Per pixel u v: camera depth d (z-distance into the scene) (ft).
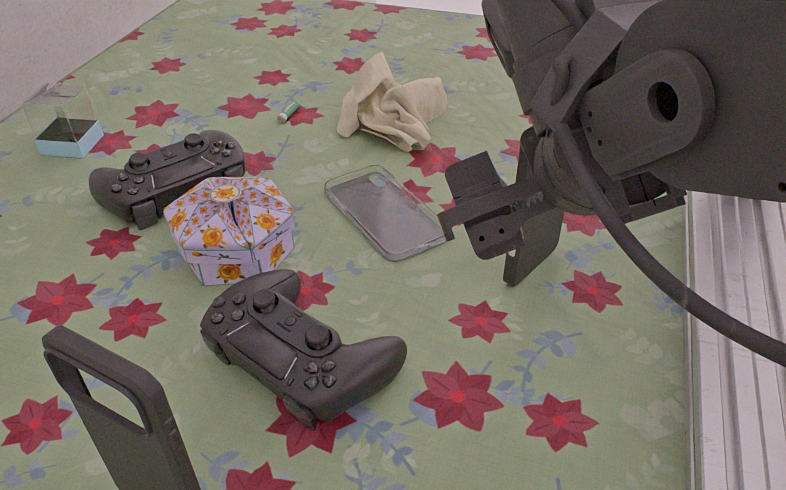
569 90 0.801
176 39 3.457
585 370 1.835
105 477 1.598
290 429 1.697
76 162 2.607
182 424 1.709
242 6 3.787
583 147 0.894
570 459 1.631
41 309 2.014
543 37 0.883
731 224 2.100
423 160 2.611
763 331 1.764
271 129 2.788
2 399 1.768
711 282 1.904
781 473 1.456
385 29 3.544
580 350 1.889
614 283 2.092
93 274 2.129
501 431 1.691
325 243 2.240
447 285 2.087
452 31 3.523
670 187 0.881
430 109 2.782
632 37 0.729
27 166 2.588
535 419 1.717
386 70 2.717
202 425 1.706
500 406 1.747
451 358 1.868
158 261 2.175
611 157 0.783
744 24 0.600
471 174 1.327
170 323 1.970
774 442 1.514
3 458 1.637
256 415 1.728
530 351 1.886
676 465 1.618
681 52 0.659
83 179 2.521
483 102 2.954
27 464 1.625
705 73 0.644
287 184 2.494
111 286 2.088
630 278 2.109
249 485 1.581
